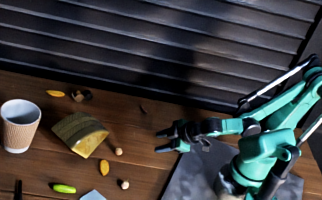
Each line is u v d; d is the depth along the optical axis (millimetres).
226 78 1810
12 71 1734
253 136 931
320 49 1715
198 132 1221
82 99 1573
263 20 1675
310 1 1628
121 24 1652
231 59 1756
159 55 1731
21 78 1579
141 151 1478
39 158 1343
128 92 1820
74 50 1700
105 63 1730
